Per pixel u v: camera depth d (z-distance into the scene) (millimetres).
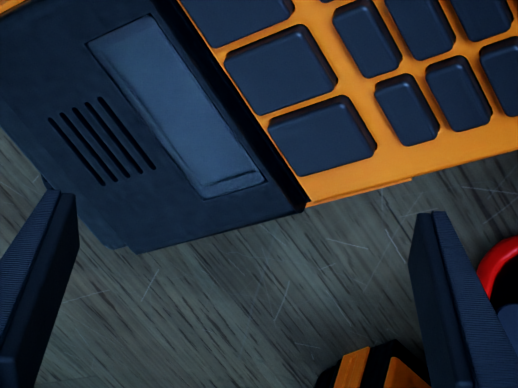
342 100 138
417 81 132
